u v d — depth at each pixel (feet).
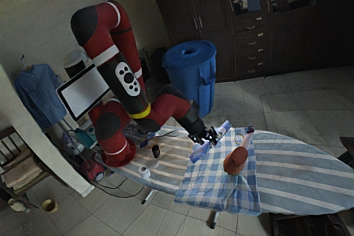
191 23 4.683
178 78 3.882
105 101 6.318
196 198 0.483
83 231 1.523
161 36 7.957
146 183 1.178
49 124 4.712
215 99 3.839
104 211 2.182
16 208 2.288
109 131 1.508
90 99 1.740
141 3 8.063
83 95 1.689
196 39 4.728
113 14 1.420
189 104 1.184
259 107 1.523
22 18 5.985
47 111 4.728
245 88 2.745
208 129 0.916
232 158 0.468
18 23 5.845
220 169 0.588
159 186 1.015
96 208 2.389
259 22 1.929
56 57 6.704
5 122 4.789
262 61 2.033
